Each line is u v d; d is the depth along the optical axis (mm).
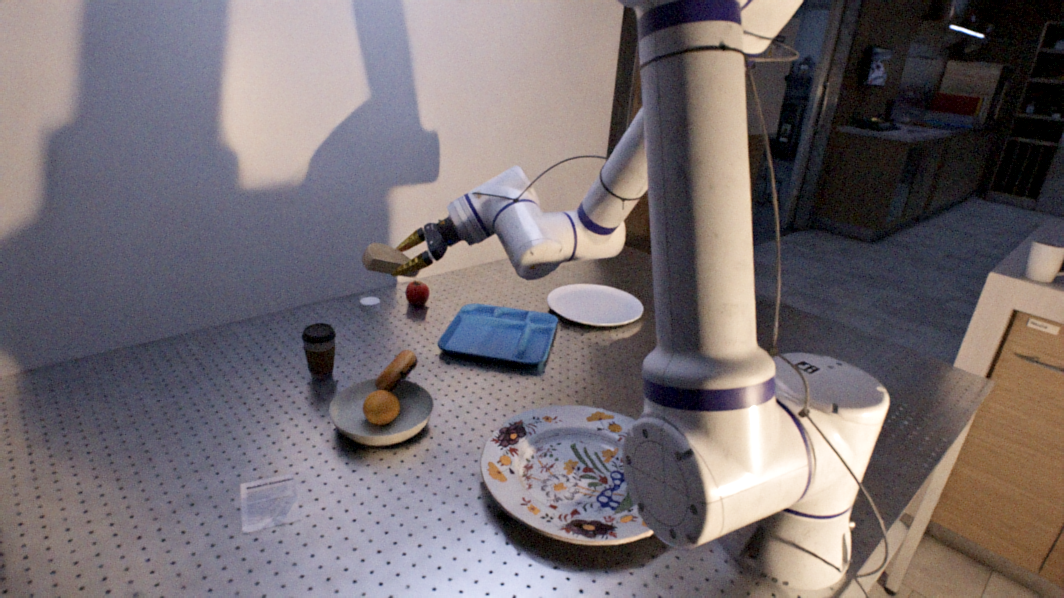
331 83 1401
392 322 1492
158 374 1201
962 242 5360
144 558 789
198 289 1352
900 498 1008
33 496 872
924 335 3393
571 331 1516
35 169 1080
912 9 5419
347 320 1485
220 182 1308
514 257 1086
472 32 1611
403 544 847
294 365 1272
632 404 1225
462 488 962
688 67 639
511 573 814
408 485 960
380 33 1440
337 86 1413
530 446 1043
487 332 1473
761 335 1572
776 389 774
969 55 7224
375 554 827
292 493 922
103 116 1124
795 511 798
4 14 981
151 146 1195
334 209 1514
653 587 808
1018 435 1621
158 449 992
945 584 1735
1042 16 6913
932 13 5824
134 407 1093
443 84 1605
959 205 6895
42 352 1183
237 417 1090
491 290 1725
